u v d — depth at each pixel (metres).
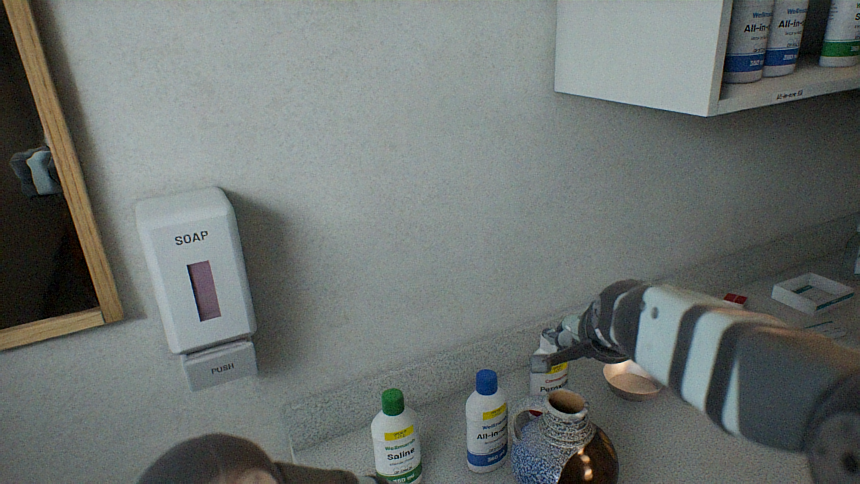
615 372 1.091
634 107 1.058
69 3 0.629
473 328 1.060
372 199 0.877
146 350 0.796
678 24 0.720
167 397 0.833
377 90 0.822
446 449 0.939
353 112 0.817
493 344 1.073
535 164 0.998
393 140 0.860
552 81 0.955
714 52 0.684
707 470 0.869
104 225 0.719
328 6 0.753
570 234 1.092
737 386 0.313
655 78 0.770
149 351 0.799
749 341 0.311
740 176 1.270
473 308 1.044
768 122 1.251
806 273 1.357
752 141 1.248
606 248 1.151
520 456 0.775
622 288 0.508
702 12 0.687
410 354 1.013
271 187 0.800
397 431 0.812
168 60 0.690
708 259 1.319
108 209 0.715
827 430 0.240
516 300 1.086
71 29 0.637
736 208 1.302
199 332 0.723
